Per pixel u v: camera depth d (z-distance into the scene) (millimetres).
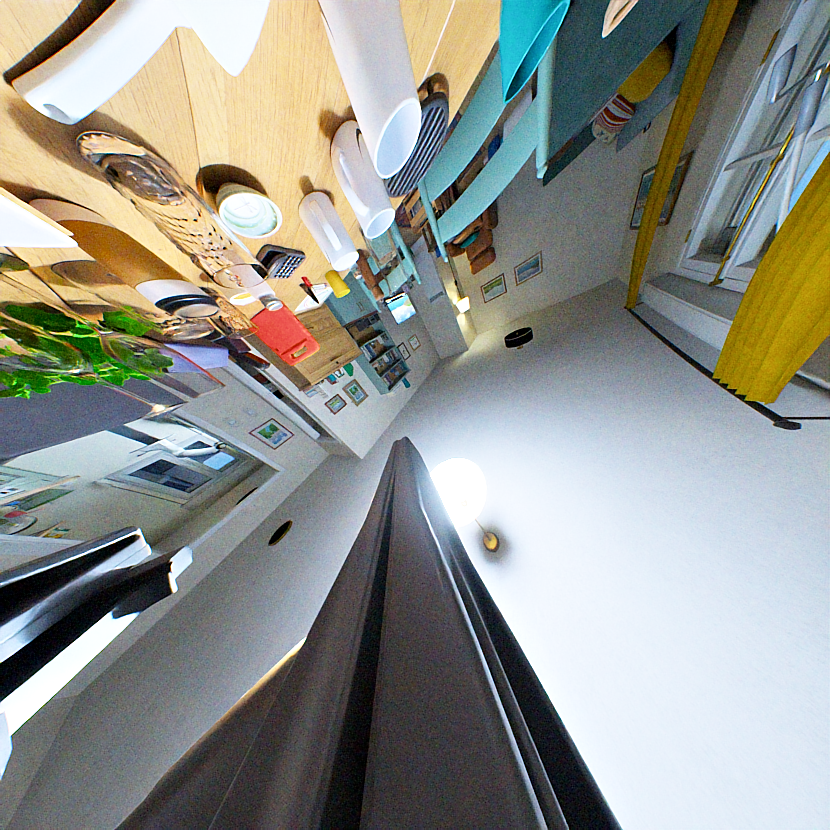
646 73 1894
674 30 1932
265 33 259
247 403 2832
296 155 347
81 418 1778
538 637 914
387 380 3159
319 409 2443
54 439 1702
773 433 1155
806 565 870
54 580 92
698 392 1428
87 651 87
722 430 1221
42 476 3539
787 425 1086
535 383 2276
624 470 1215
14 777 1804
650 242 2096
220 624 1861
